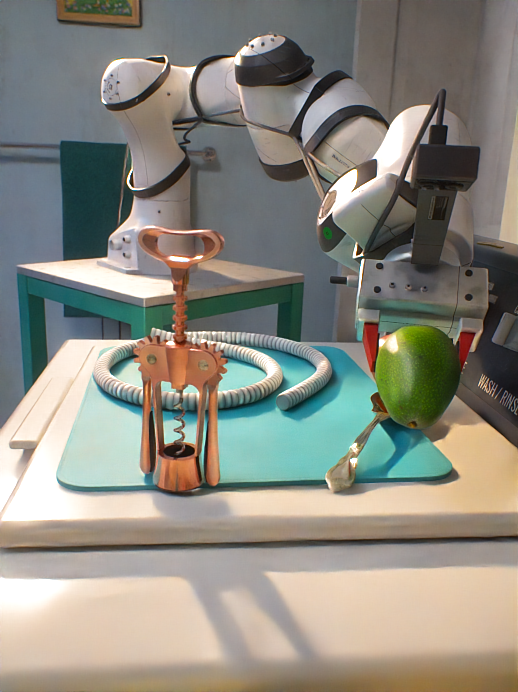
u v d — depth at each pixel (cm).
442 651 35.6
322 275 235.0
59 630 35.8
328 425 59.7
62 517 43.2
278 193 225.2
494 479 51.2
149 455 48.0
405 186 51.9
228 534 43.9
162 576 40.9
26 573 40.6
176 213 121.7
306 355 78.8
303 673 34.2
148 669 33.6
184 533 43.6
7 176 214.5
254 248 229.7
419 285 51.9
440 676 35.0
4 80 206.4
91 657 33.9
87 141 214.0
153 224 121.1
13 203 217.1
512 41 190.7
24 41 203.8
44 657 33.8
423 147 42.9
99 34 205.5
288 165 98.7
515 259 70.1
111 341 94.9
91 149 206.4
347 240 64.2
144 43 207.5
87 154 206.2
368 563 43.2
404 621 37.7
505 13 187.8
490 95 193.7
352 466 50.0
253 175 222.6
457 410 66.1
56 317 229.4
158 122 114.1
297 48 90.5
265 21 209.4
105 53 207.2
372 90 184.6
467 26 186.5
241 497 46.8
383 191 50.8
